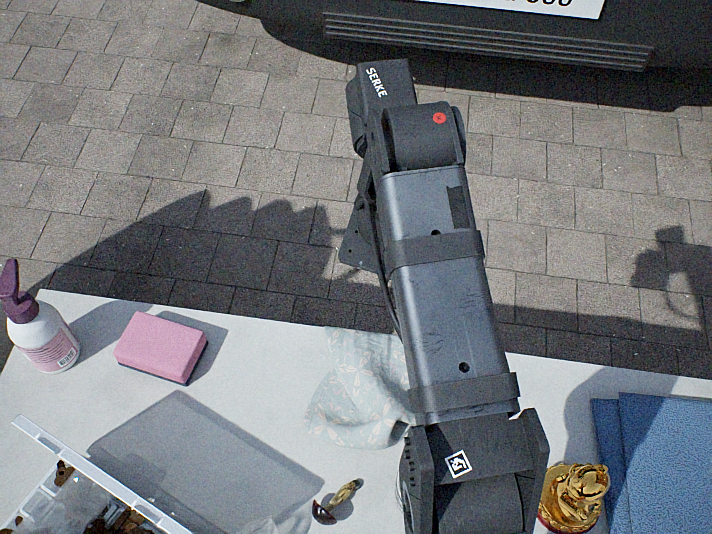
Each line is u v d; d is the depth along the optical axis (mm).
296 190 2048
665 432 835
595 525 797
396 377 883
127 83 2277
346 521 796
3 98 2234
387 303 593
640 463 814
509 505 455
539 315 1834
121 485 663
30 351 829
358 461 833
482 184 2070
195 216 1993
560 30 1764
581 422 863
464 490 456
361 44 2393
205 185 2053
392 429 816
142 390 878
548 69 2340
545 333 1806
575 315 1835
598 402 860
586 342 1794
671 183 2081
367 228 627
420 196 472
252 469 827
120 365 896
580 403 876
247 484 817
